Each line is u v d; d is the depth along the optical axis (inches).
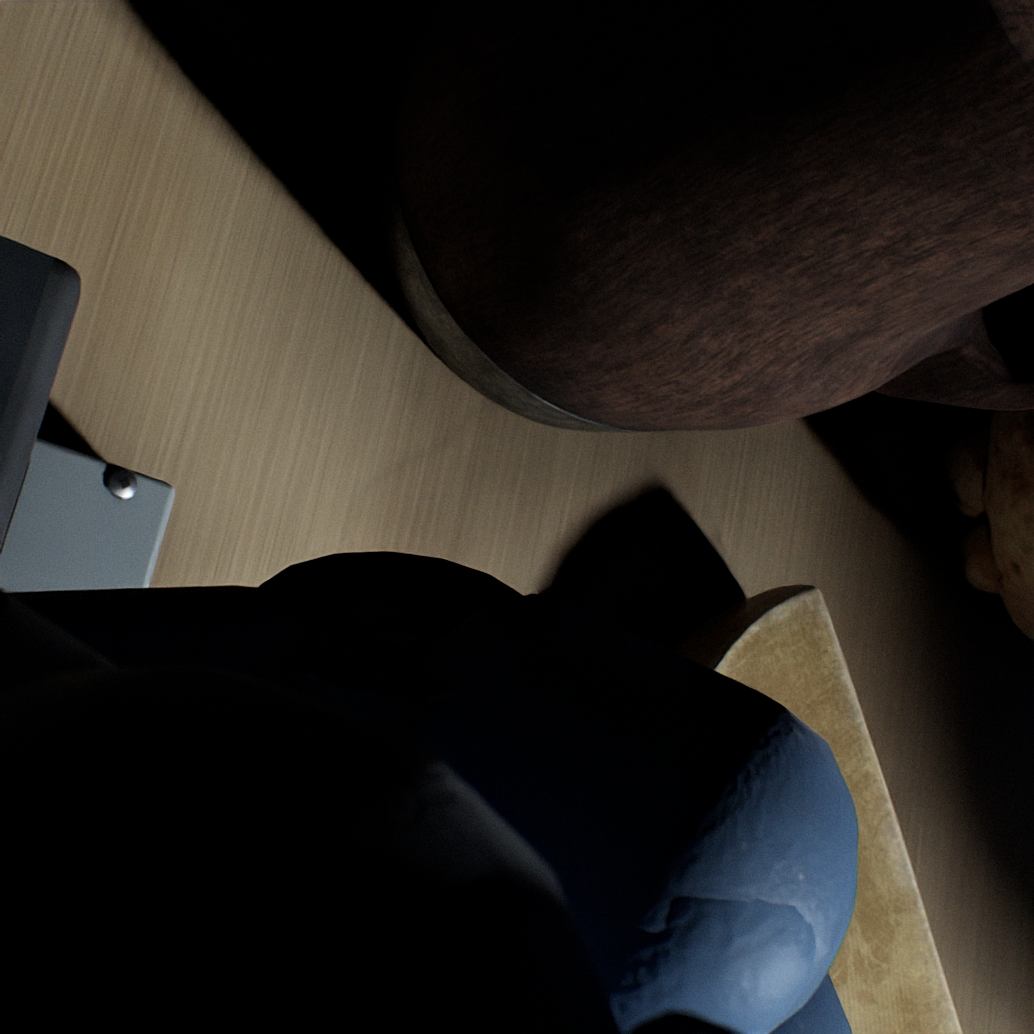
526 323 13.14
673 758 2.26
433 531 14.72
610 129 11.52
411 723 2.40
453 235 13.23
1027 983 17.45
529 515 15.29
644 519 15.98
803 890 2.27
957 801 17.43
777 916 2.24
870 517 17.55
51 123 13.57
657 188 11.51
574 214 12.02
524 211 12.32
